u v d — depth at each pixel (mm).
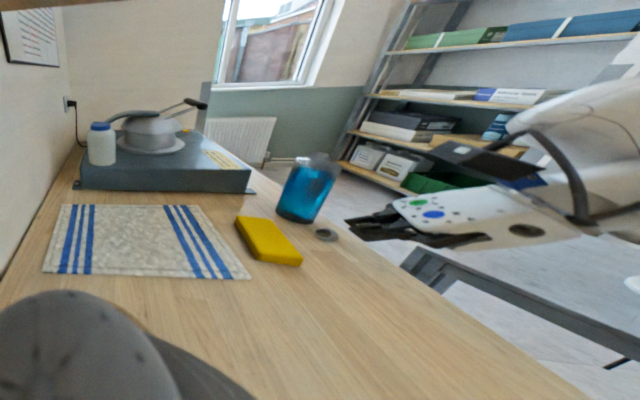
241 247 379
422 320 261
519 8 1260
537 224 240
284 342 246
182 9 780
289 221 436
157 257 363
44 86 604
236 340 250
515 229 254
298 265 334
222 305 288
